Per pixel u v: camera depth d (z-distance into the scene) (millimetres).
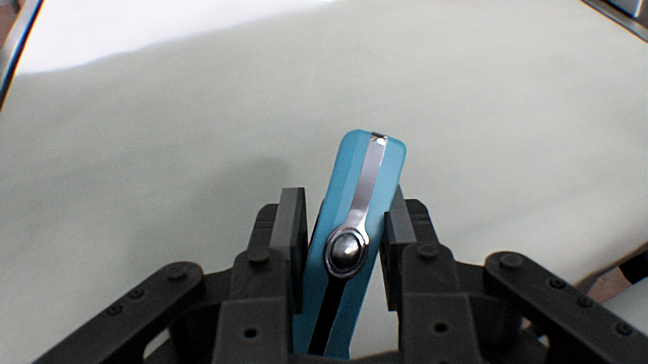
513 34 396
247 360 71
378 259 231
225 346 74
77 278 230
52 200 273
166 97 347
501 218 245
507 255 99
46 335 205
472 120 307
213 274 111
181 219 257
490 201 254
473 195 258
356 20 423
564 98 322
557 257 239
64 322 210
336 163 128
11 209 269
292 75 358
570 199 252
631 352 70
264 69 367
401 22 417
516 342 101
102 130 323
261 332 77
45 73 395
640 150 277
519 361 96
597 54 369
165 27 440
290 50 387
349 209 127
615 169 266
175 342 104
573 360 77
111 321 88
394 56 372
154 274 103
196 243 244
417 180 269
